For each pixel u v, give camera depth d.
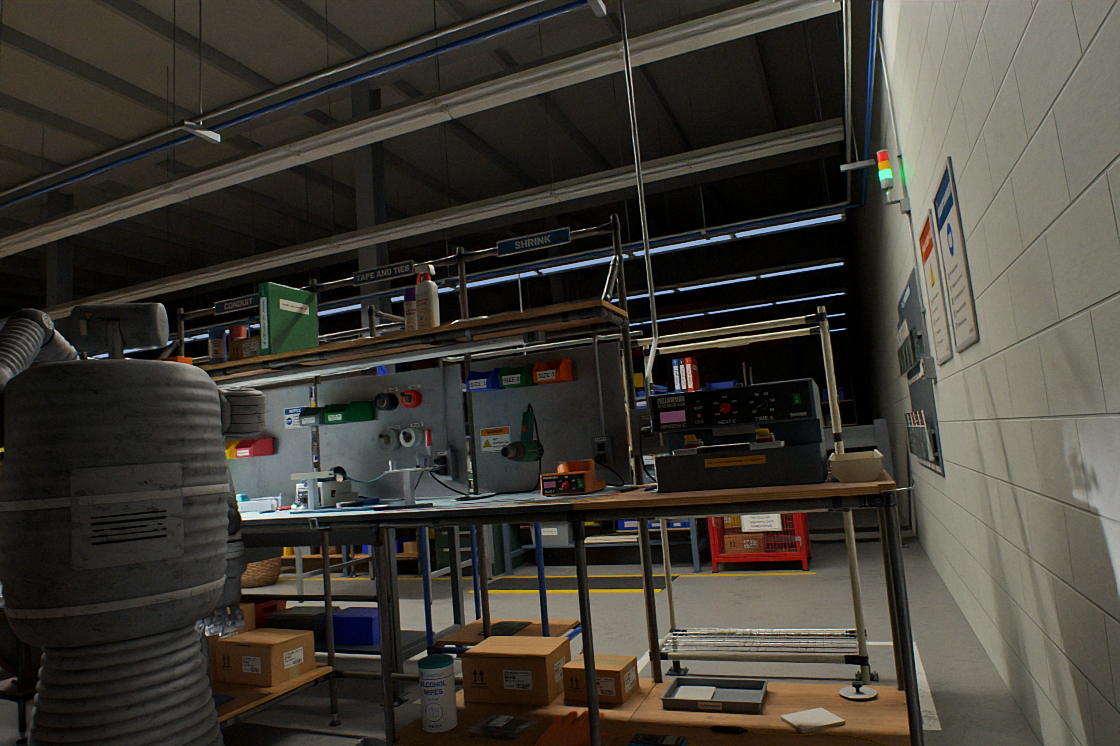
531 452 2.374
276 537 3.469
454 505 2.150
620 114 10.778
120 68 8.360
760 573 5.251
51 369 1.477
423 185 12.920
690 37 3.978
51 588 1.399
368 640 3.312
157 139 9.742
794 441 1.985
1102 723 1.493
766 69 9.757
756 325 2.783
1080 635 1.597
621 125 11.157
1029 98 1.482
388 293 7.761
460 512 1.971
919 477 5.245
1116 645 1.359
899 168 3.793
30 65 8.089
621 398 2.460
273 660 2.652
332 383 2.943
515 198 6.314
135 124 9.727
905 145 3.588
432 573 5.190
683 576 5.405
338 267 17.720
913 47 2.890
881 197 5.383
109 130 9.815
